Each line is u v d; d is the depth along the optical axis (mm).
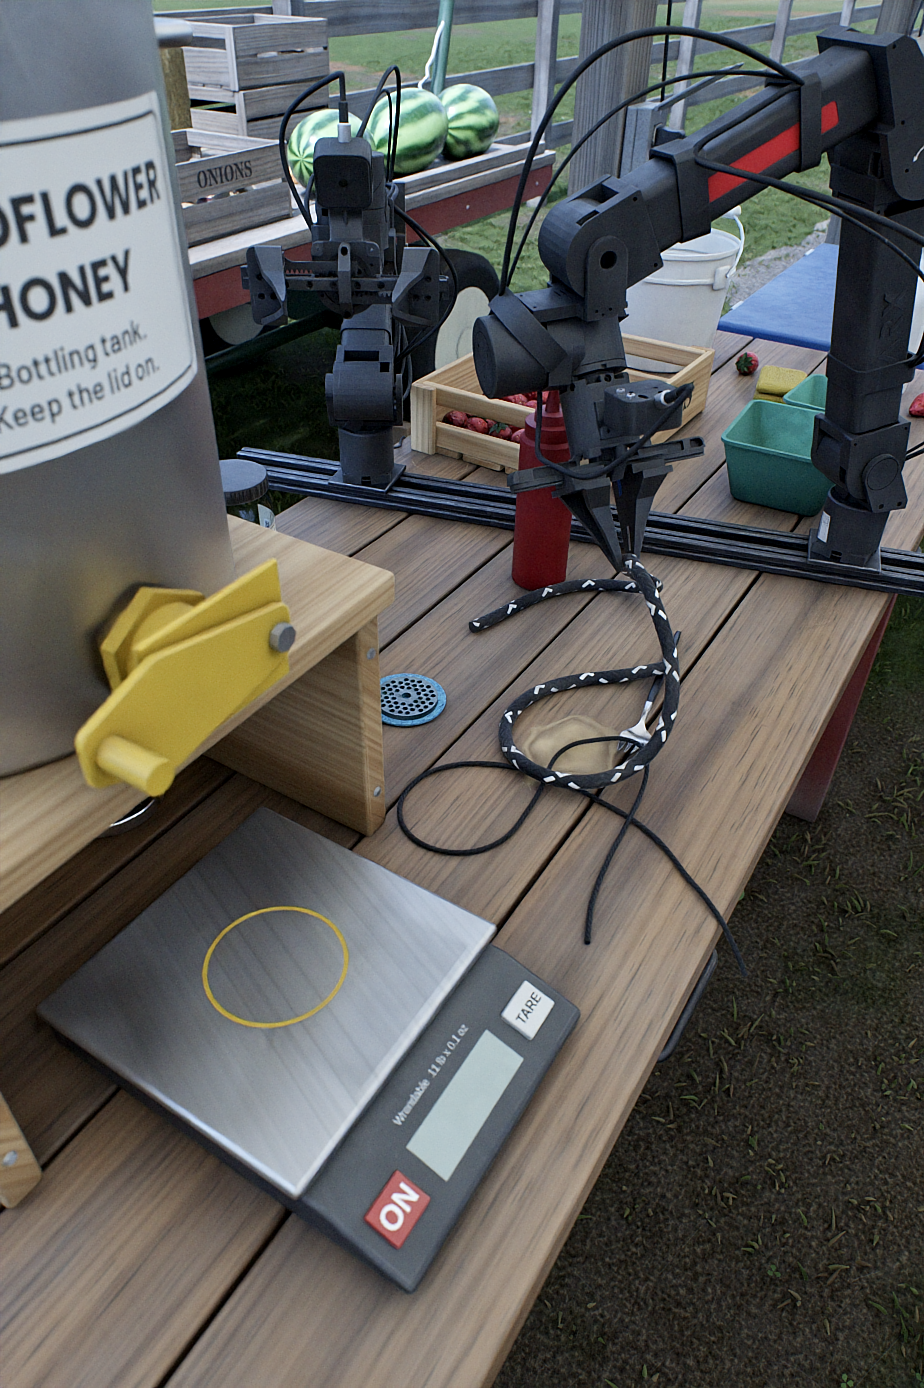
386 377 995
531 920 641
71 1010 527
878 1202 1357
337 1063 505
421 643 890
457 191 2846
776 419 1158
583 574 991
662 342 1299
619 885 666
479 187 2947
